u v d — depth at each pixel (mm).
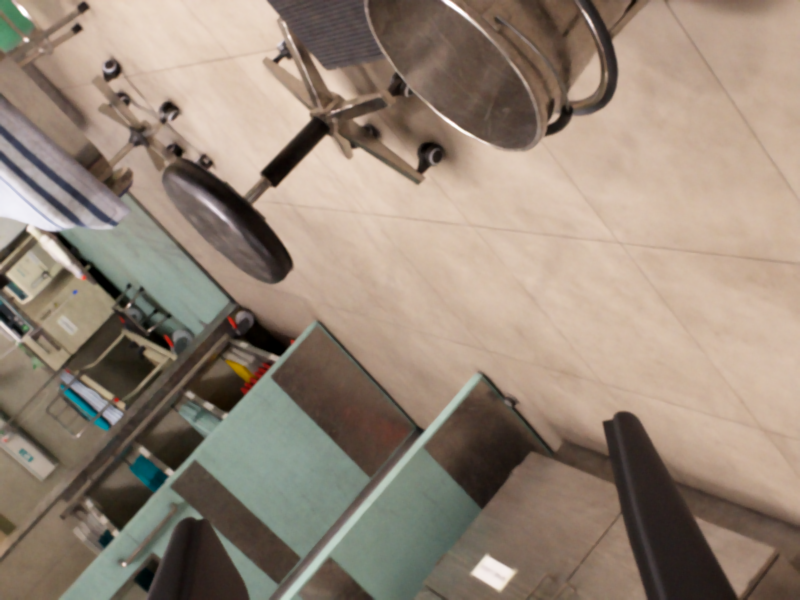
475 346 3907
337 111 2723
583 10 1494
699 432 3095
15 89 1574
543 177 2563
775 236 2095
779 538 3142
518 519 3774
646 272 2572
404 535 4014
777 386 2558
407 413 5519
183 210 2754
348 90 2952
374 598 3990
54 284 9766
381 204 3454
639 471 104
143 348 9448
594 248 2663
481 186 2837
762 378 2579
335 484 5413
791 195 1962
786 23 1646
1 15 4165
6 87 1569
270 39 3052
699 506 3413
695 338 2660
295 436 5299
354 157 3302
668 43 1873
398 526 4000
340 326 5080
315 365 5302
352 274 4283
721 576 93
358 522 3931
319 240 4237
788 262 2132
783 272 2171
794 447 2746
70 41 4512
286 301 5461
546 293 3086
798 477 2867
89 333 9623
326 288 4724
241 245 2615
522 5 1500
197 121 4140
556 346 3351
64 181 1612
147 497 6274
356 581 3953
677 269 2459
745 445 2944
